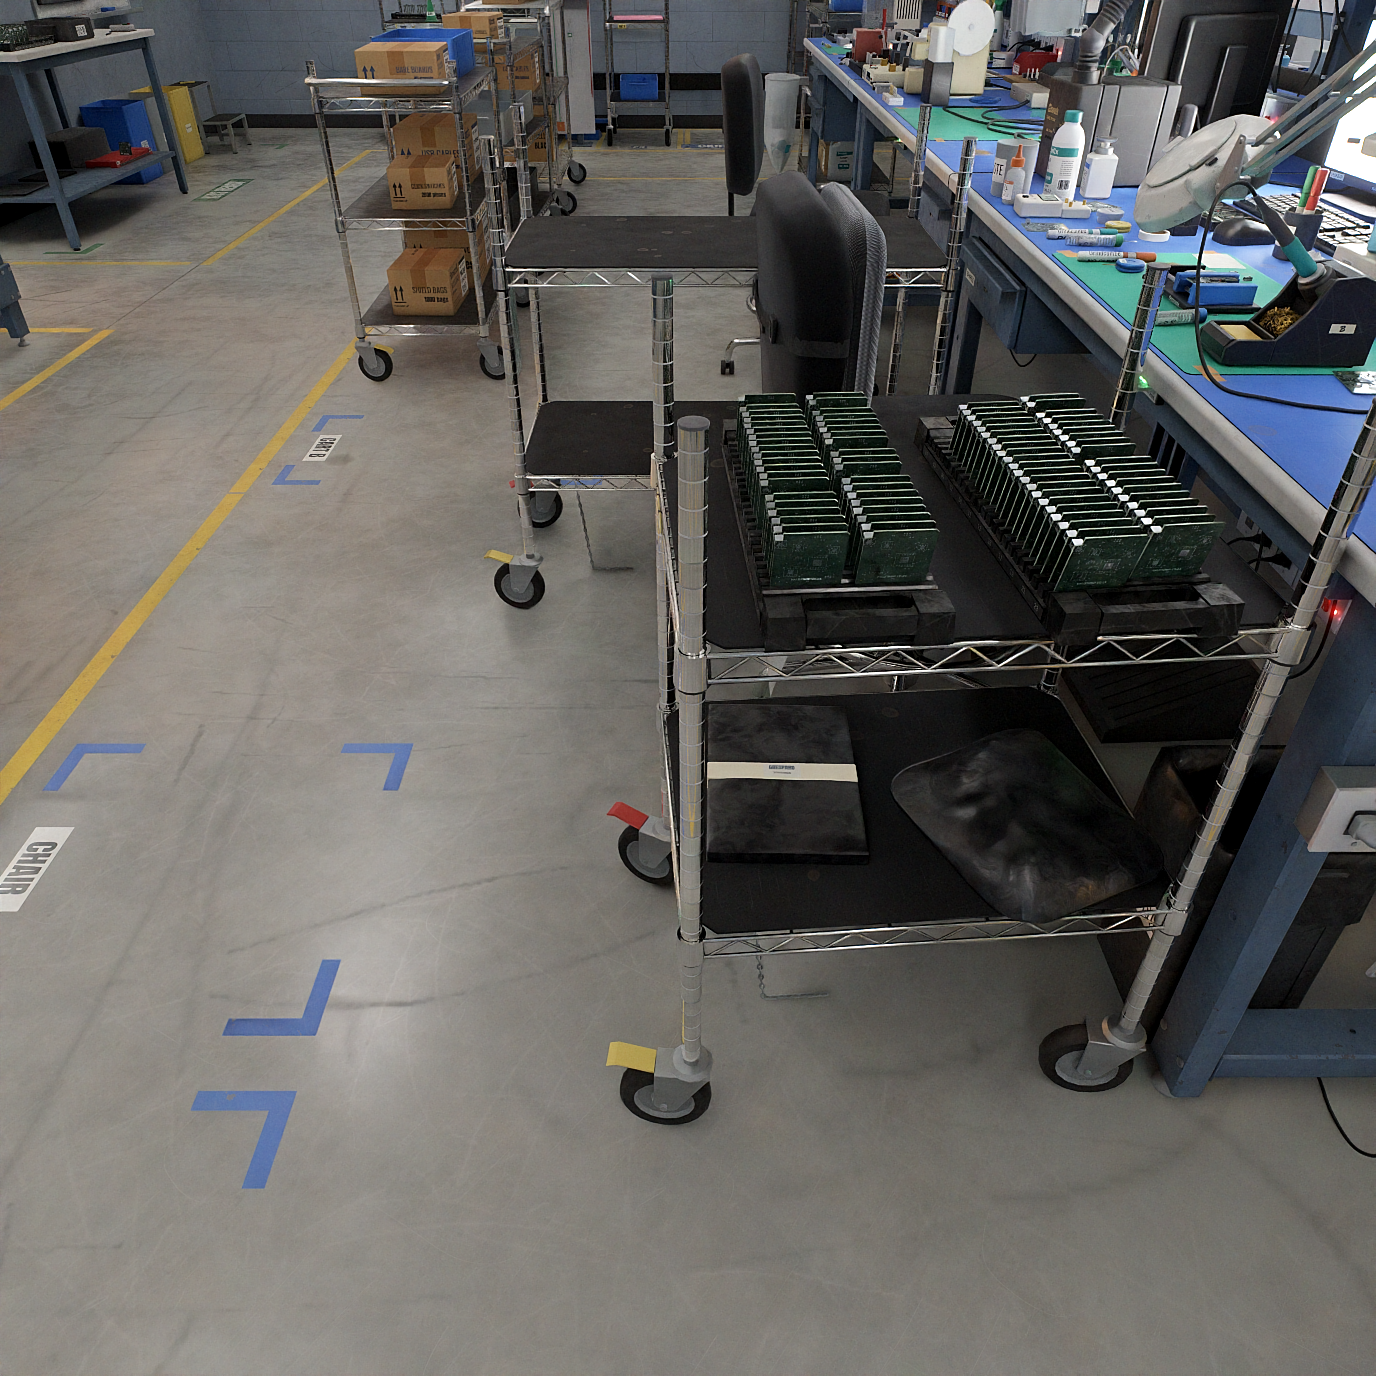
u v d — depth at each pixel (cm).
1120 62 312.8
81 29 527.6
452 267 365.4
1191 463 266.4
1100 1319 121.2
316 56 816.1
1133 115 212.7
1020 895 119.0
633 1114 142.1
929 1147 138.3
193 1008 156.0
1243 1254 127.2
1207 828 113.7
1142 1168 136.0
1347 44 231.1
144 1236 128.8
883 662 181.8
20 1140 138.9
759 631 96.3
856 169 404.0
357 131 831.9
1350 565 93.4
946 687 222.4
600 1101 143.7
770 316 154.0
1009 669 97.5
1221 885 129.2
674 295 460.4
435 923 169.4
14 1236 128.7
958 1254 127.2
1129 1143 138.8
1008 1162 136.7
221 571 262.0
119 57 682.8
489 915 170.8
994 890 120.8
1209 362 131.8
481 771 200.0
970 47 330.8
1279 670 100.5
